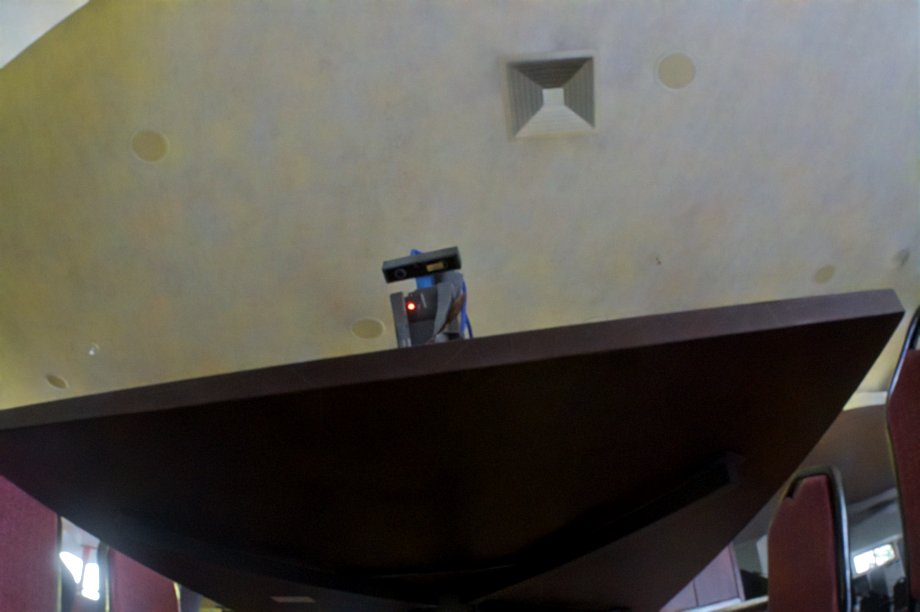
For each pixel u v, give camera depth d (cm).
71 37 173.6
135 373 378.0
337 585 73.7
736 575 271.0
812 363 37.8
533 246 296.6
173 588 137.4
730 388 40.3
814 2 160.6
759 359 37.2
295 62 204.5
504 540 66.2
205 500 54.6
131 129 220.3
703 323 35.6
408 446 45.4
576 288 323.8
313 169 251.5
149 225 269.8
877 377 419.2
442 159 250.2
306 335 351.9
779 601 104.7
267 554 69.5
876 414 441.1
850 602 76.8
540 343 37.2
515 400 40.3
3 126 201.0
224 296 319.0
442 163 252.1
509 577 74.7
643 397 40.7
